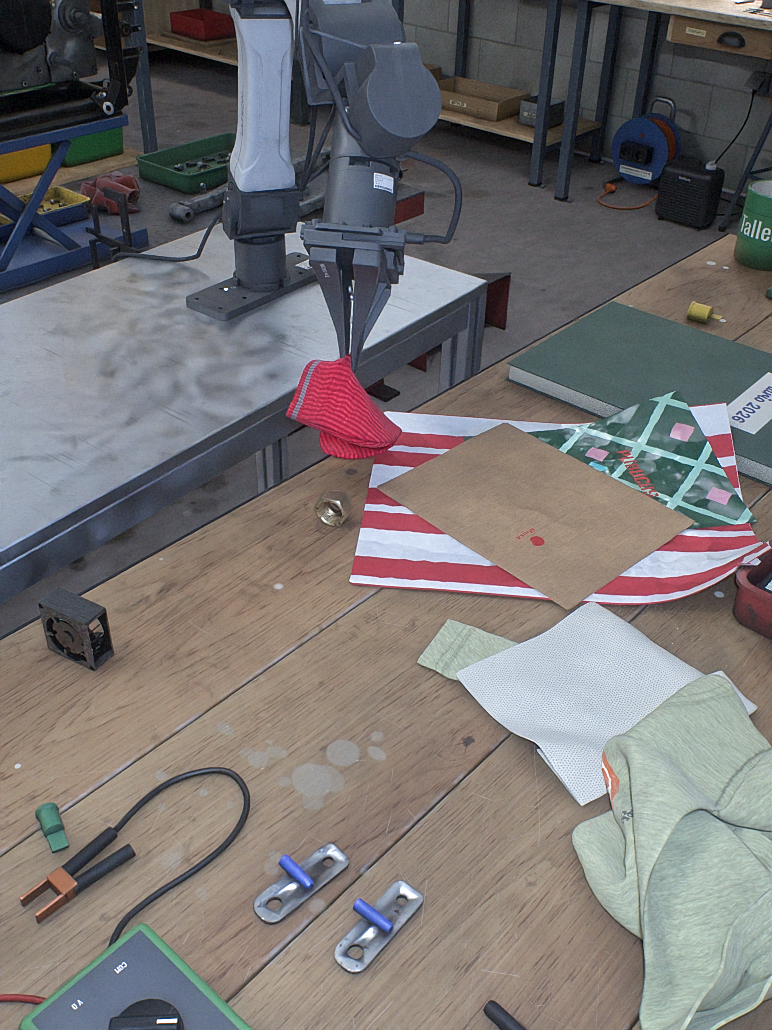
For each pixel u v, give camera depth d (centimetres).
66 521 88.1
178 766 64.7
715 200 388.0
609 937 55.9
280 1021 51.7
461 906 57.2
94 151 383.6
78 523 89.8
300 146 468.6
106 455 95.4
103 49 574.4
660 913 53.8
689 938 53.7
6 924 55.6
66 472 92.9
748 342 116.1
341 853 59.4
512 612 77.5
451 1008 52.4
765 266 132.7
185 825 61.1
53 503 89.0
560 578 80.3
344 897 57.5
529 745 66.9
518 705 68.9
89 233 225.2
